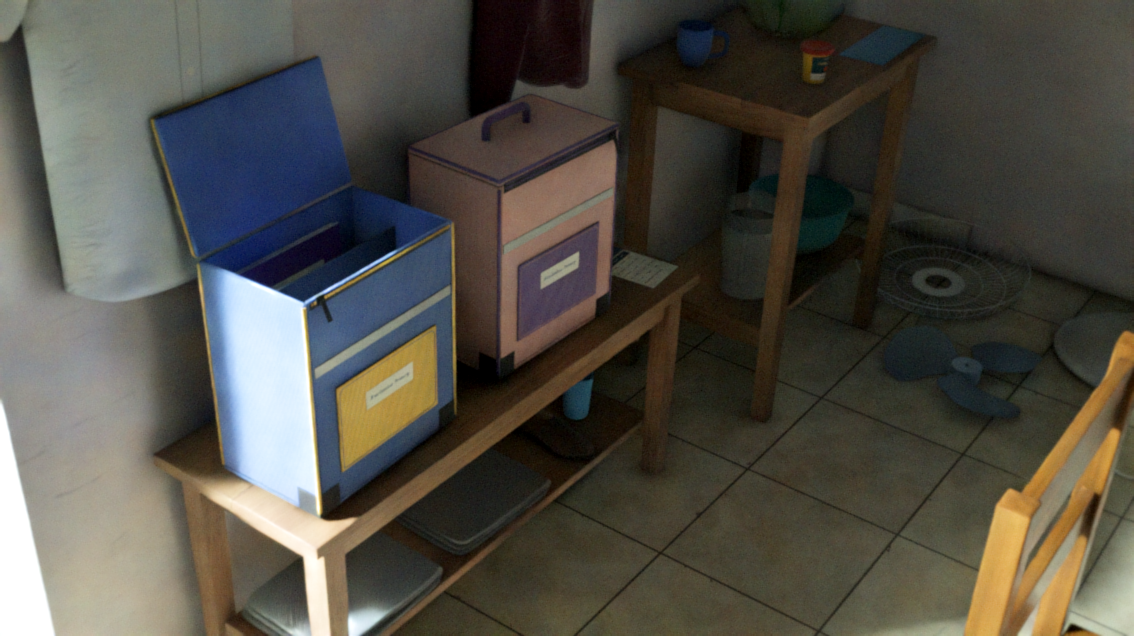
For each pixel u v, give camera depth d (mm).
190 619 2184
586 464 2521
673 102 2674
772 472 2716
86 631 1999
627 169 2801
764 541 2531
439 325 1936
